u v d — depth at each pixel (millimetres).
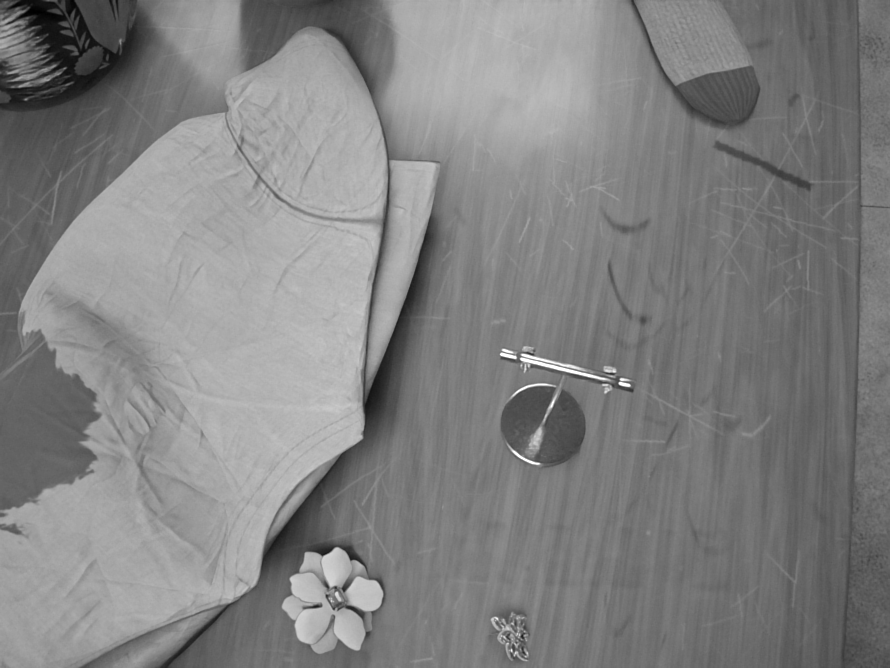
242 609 429
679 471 452
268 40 538
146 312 442
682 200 503
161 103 523
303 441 420
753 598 431
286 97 488
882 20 1482
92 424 390
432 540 441
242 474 421
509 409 458
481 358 472
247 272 447
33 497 370
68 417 385
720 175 509
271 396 433
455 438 458
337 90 494
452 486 449
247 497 416
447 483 450
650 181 507
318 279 450
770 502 447
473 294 484
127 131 517
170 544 390
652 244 494
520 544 440
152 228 438
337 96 493
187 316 443
